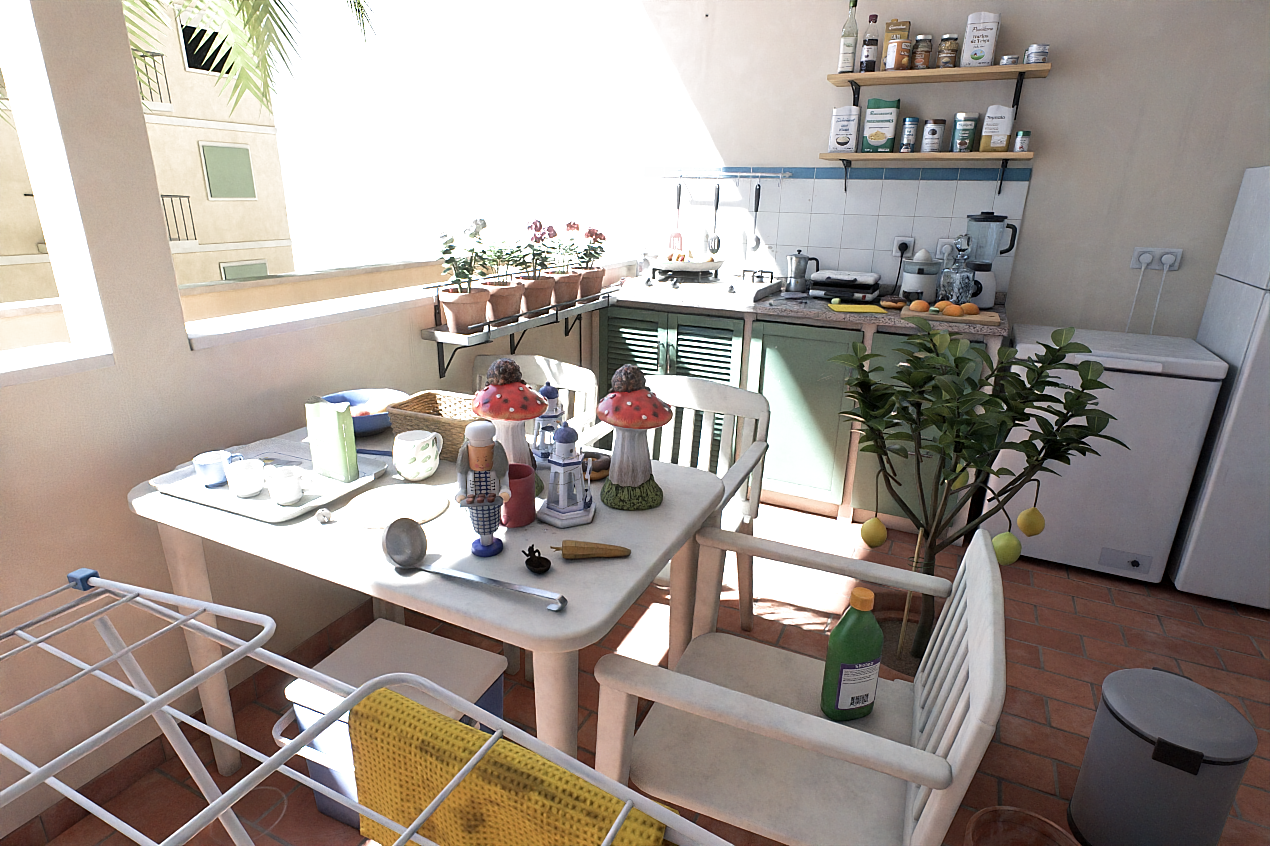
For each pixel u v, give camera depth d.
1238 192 2.544
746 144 3.250
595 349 3.264
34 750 1.428
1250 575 2.321
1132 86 2.589
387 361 2.131
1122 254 2.745
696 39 3.216
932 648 1.318
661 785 1.116
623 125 3.485
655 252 3.594
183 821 1.528
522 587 1.061
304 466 1.532
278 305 5.990
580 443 1.955
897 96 2.927
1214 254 2.623
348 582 1.130
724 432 2.059
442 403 1.743
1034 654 2.139
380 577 1.114
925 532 1.608
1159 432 2.336
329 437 1.425
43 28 1.256
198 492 1.394
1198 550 2.366
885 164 3.019
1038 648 2.168
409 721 0.590
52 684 1.438
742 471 1.784
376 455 1.612
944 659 1.201
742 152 3.268
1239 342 2.261
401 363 2.186
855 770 1.153
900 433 1.686
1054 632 2.249
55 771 0.459
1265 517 2.258
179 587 1.467
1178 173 2.602
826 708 1.259
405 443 1.433
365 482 1.413
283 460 1.554
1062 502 2.527
